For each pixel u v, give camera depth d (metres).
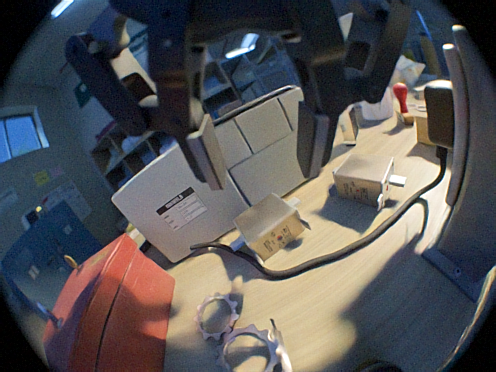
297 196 0.186
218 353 0.074
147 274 0.124
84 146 1.387
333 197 0.153
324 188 0.172
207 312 0.110
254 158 0.164
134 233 0.355
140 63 1.274
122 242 0.117
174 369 0.063
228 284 0.128
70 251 0.553
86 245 0.722
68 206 0.683
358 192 0.124
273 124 0.157
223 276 0.138
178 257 0.178
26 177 0.417
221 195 0.168
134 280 0.106
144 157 1.738
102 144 1.269
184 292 0.139
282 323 0.081
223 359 0.067
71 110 1.104
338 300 0.076
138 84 0.051
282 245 0.133
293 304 0.089
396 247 0.078
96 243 0.829
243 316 0.096
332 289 0.084
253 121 0.150
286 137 0.167
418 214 0.081
